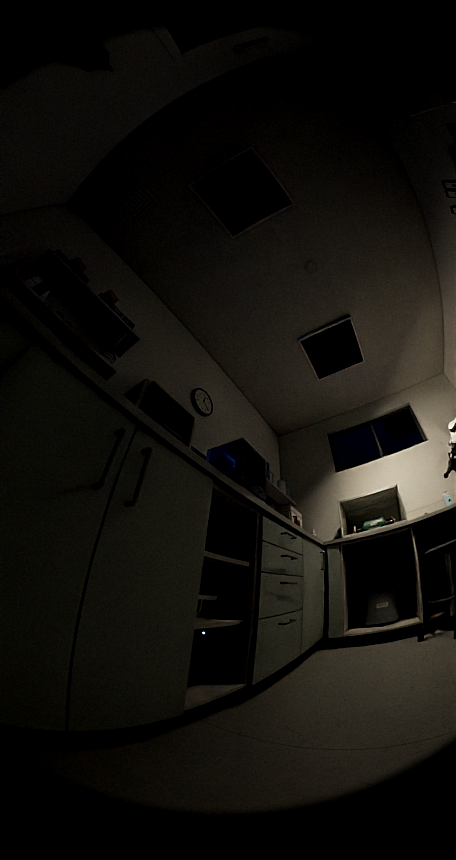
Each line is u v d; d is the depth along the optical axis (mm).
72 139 476
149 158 960
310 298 1819
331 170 918
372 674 425
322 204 1168
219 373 2451
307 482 2605
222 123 721
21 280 666
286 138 776
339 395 2626
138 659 283
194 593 490
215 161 1002
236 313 2032
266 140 817
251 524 915
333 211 1191
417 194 785
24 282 680
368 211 1101
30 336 378
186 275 1785
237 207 1278
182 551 524
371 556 1623
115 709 162
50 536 294
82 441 420
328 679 506
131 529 438
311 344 2139
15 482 277
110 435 484
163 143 859
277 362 2397
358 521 1837
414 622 733
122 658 261
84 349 954
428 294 1460
